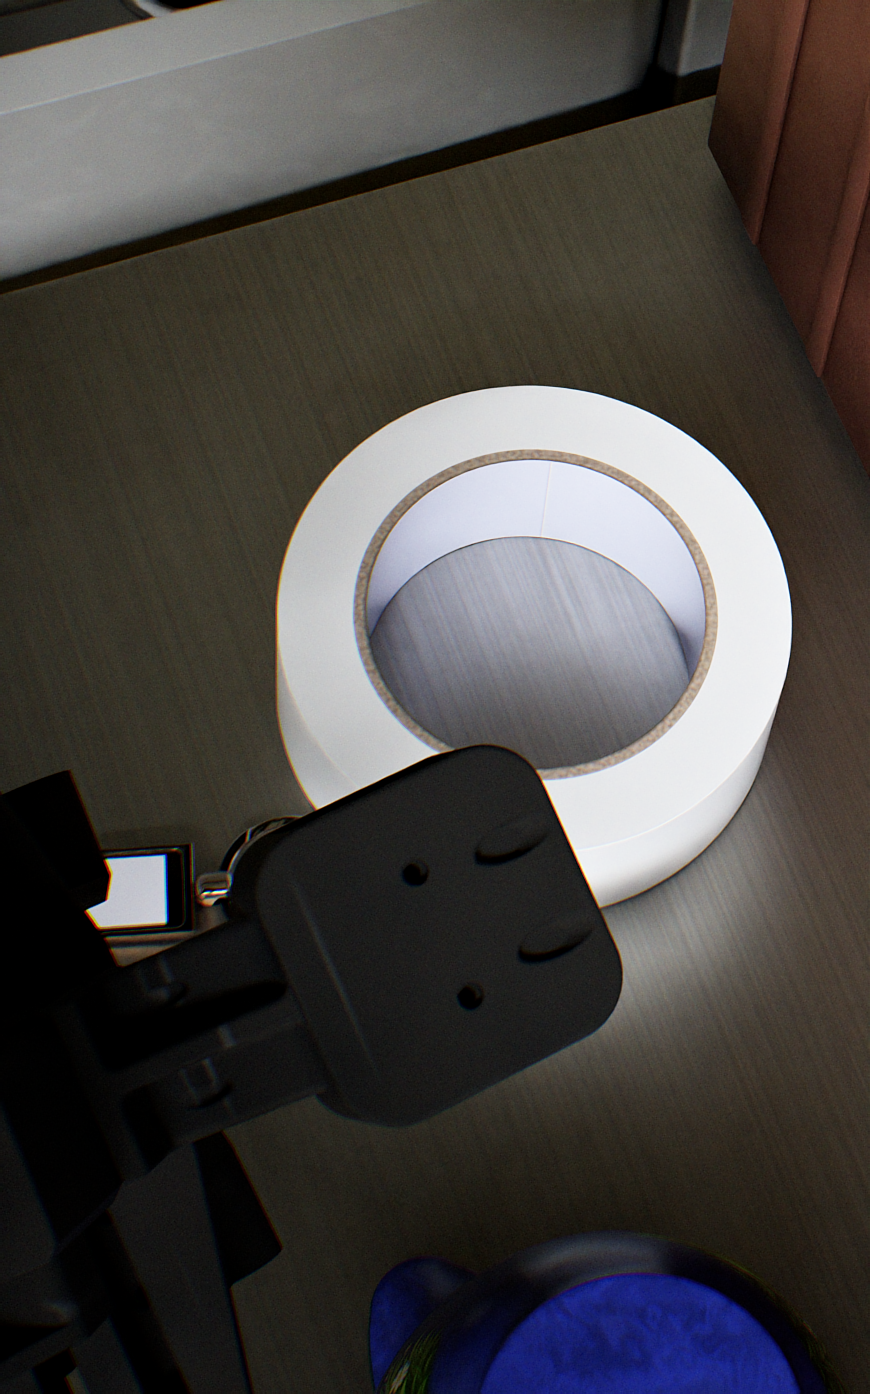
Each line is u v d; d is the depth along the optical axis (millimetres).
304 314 903
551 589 875
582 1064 818
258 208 1725
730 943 837
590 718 860
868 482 902
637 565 875
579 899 557
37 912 584
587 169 935
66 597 857
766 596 839
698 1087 819
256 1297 783
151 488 874
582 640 870
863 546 893
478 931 551
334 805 569
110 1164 547
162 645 854
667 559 858
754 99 889
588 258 922
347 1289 787
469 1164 804
